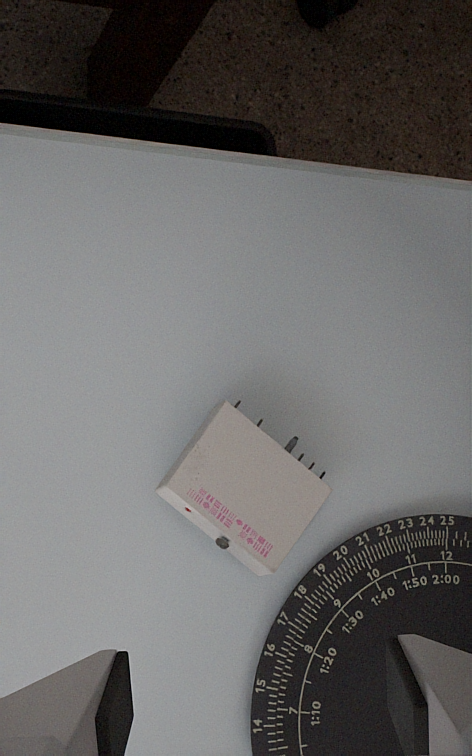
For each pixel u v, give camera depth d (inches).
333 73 49.52
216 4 48.50
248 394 15.67
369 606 15.54
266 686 15.19
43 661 14.84
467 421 16.38
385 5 50.25
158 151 15.59
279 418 15.75
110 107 35.42
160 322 15.45
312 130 49.14
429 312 16.35
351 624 15.47
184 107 47.92
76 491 15.07
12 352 14.98
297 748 15.20
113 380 15.26
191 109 47.98
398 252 16.29
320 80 49.36
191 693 15.25
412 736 6.23
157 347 15.42
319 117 49.25
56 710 6.22
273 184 15.93
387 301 16.21
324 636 15.37
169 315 15.49
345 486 15.91
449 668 6.33
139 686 15.10
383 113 49.93
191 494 14.67
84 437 15.13
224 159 15.79
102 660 7.36
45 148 15.24
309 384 15.88
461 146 50.68
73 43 47.01
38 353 15.06
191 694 15.25
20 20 46.58
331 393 15.94
